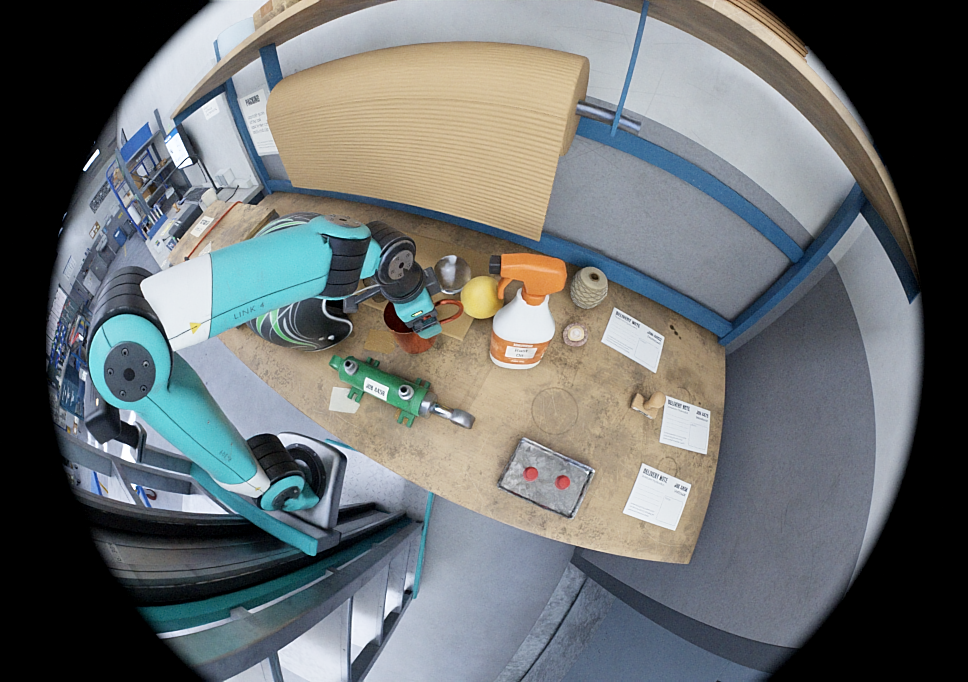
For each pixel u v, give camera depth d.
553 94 0.203
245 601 0.129
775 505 0.269
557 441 0.491
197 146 0.641
